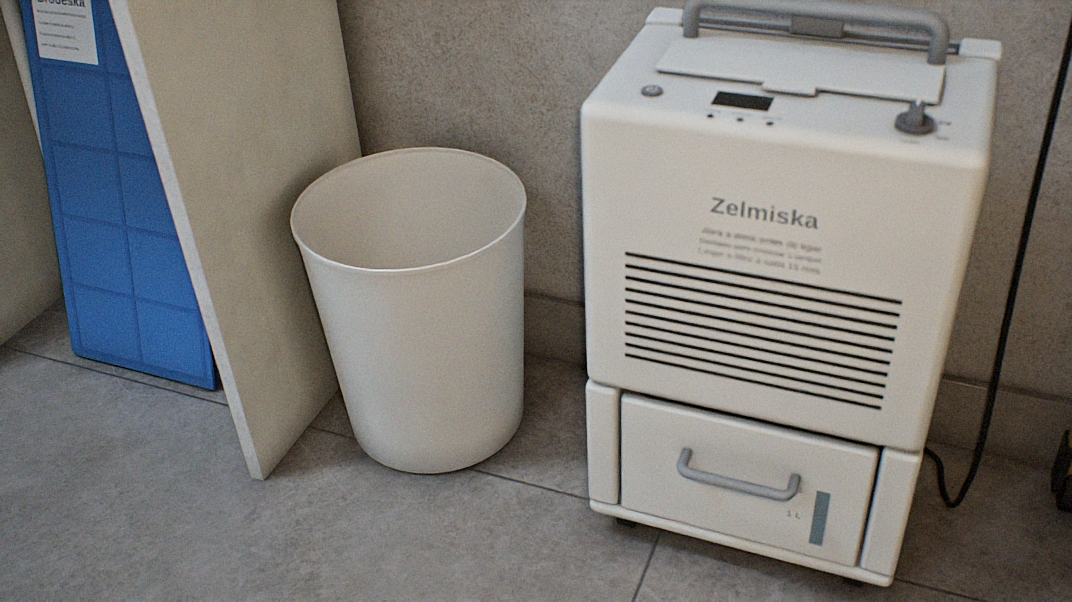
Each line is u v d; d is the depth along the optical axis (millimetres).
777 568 1048
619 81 833
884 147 736
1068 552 1046
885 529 937
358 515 1132
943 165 724
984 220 1018
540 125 1147
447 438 1139
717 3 867
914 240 765
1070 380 1083
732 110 783
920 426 860
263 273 1104
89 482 1191
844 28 963
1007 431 1134
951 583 1023
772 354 873
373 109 1221
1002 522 1081
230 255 1045
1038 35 903
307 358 1219
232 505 1152
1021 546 1055
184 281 1256
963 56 845
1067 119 934
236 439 1237
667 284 871
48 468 1212
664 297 880
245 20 998
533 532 1101
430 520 1121
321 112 1150
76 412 1289
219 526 1128
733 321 867
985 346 1098
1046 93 928
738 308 858
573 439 1210
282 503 1151
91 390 1321
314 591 1053
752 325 862
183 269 1249
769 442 931
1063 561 1037
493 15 1091
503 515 1122
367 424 1154
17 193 1384
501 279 1057
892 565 960
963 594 1012
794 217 790
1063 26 891
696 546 1076
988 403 962
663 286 874
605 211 853
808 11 843
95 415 1283
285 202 1117
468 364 1085
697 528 1033
